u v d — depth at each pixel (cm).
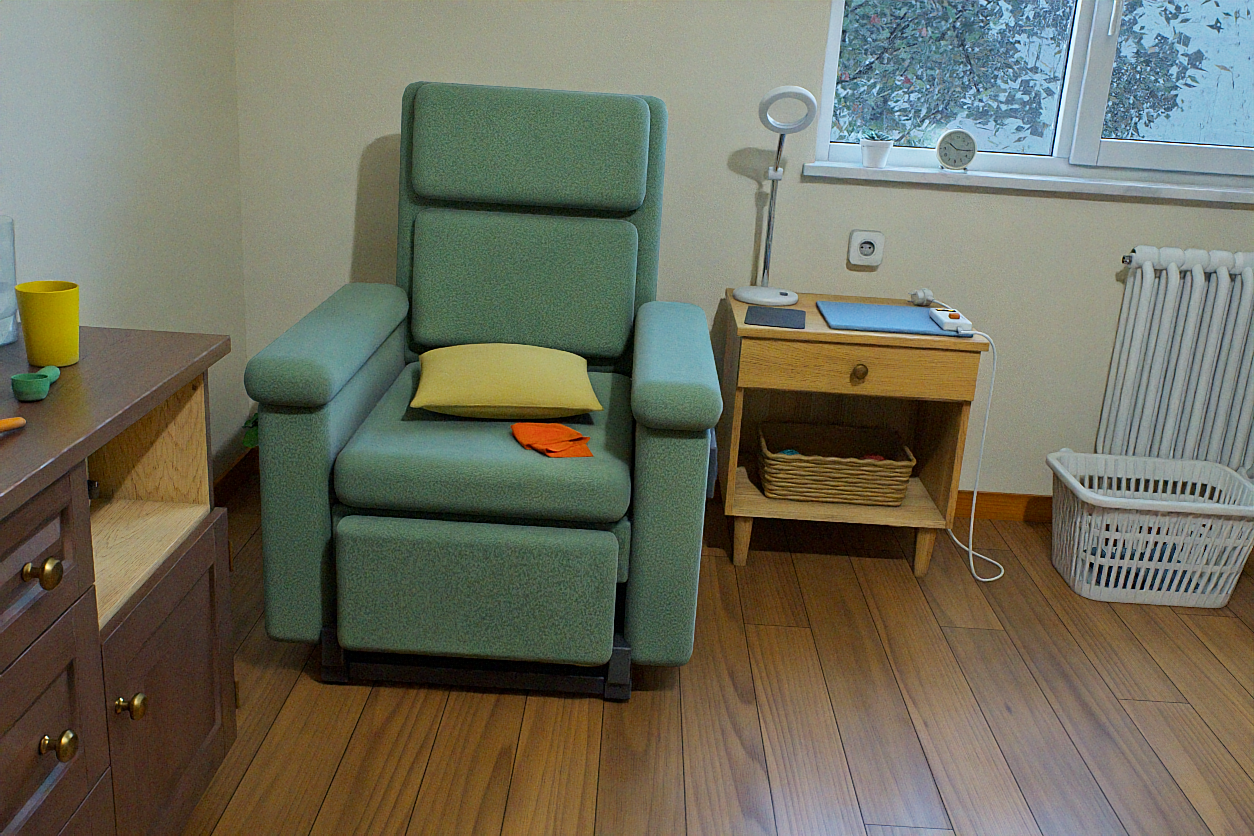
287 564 217.7
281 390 204.7
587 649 215.8
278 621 221.2
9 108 193.3
